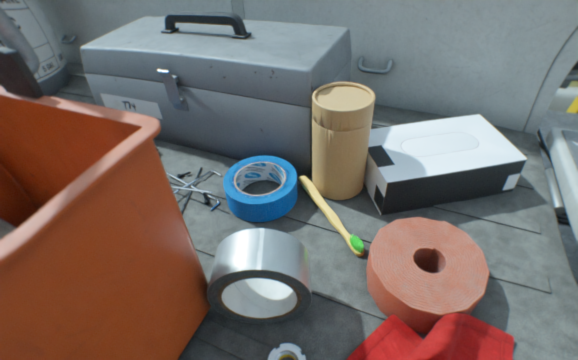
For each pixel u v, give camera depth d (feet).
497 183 1.586
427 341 1.003
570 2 1.604
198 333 1.181
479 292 1.077
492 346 1.055
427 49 2.028
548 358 1.037
